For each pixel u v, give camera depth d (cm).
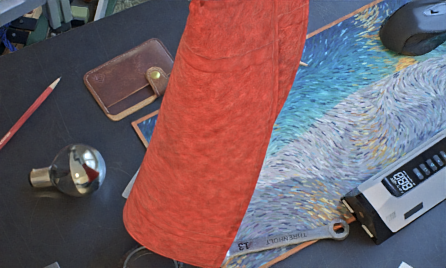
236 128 122.0
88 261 145.5
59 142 152.8
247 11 114.6
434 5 156.9
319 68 156.7
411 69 156.3
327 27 159.4
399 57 157.2
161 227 138.3
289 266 144.7
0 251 146.3
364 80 155.7
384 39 157.2
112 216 148.1
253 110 121.1
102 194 149.5
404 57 157.2
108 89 155.5
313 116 153.5
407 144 151.5
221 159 125.6
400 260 144.8
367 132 152.3
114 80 156.1
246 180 129.2
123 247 146.2
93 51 158.8
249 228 146.7
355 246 145.7
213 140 122.9
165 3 162.0
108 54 158.5
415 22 155.4
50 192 149.7
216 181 128.7
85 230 147.3
